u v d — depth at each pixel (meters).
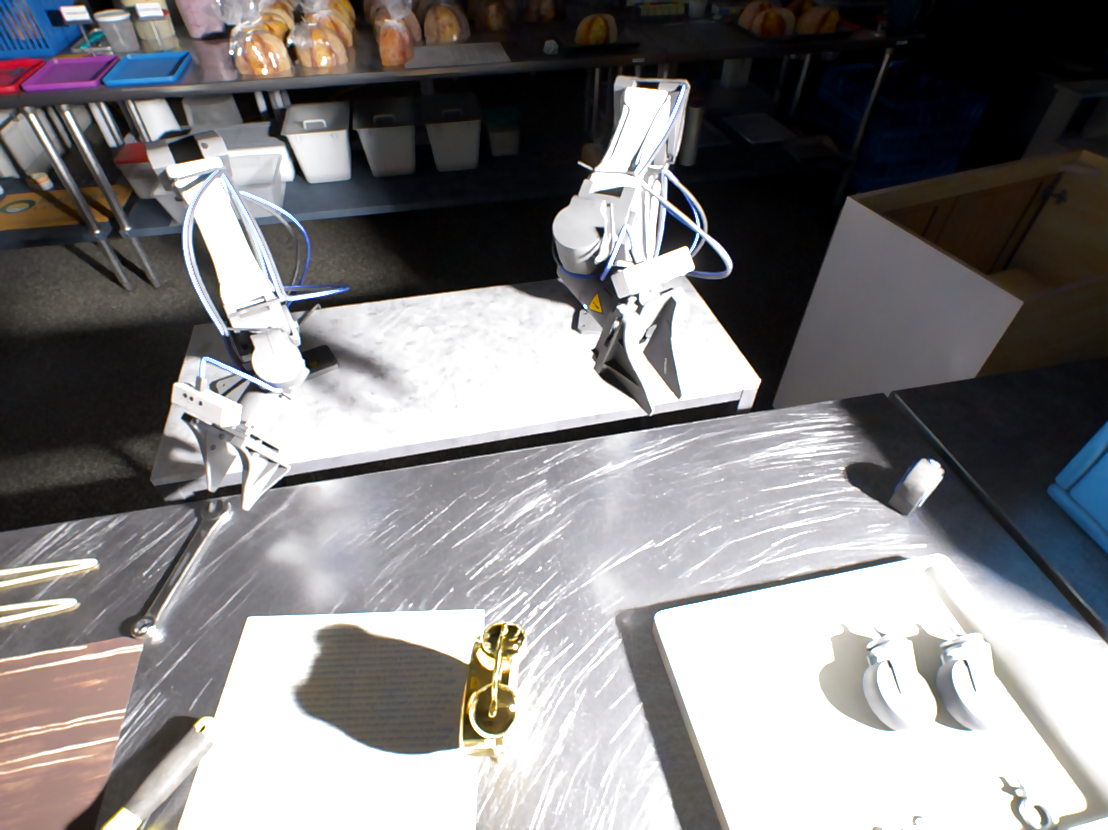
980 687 0.667
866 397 1.060
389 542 0.854
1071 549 0.844
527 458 0.963
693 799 0.633
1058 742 0.666
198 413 0.745
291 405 1.045
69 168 3.870
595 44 2.609
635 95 0.817
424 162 3.194
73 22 2.401
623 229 0.630
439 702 0.701
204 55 2.530
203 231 0.792
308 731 0.680
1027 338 1.401
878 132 3.185
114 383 2.431
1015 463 0.953
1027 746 0.664
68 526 0.874
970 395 1.063
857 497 0.907
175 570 0.814
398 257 3.102
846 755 0.658
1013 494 0.911
